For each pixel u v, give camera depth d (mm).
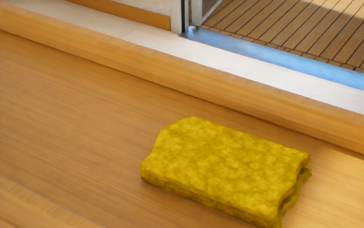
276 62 2302
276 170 370
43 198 340
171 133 403
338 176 393
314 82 2183
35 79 501
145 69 489
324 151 415
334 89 2142
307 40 2445
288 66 2276
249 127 440
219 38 2471
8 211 353
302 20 2599
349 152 414
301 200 375
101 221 362
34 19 538
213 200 364
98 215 366
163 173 371
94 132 438
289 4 2738
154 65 480
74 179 394
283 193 355
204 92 464
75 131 439
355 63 2284
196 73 459
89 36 508
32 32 549
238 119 449
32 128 443
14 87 491
